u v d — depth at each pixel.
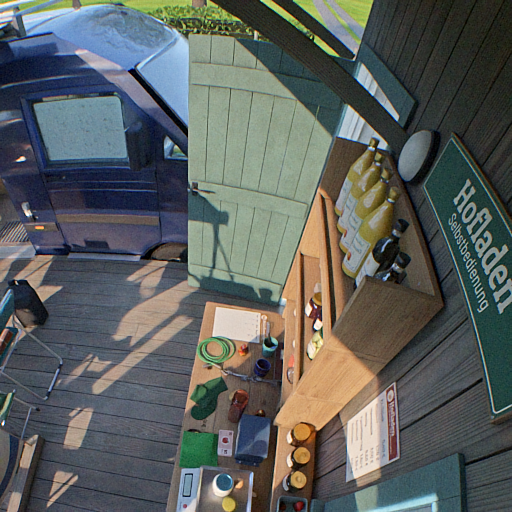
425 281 0.612
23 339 2.753
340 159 0.856
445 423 0.572
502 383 0.407
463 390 0.526
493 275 0.420
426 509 0.586
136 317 2.809
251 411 1.574
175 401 2.569
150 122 1.766
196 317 2.814
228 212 2.056
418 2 0.474
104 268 3.001
